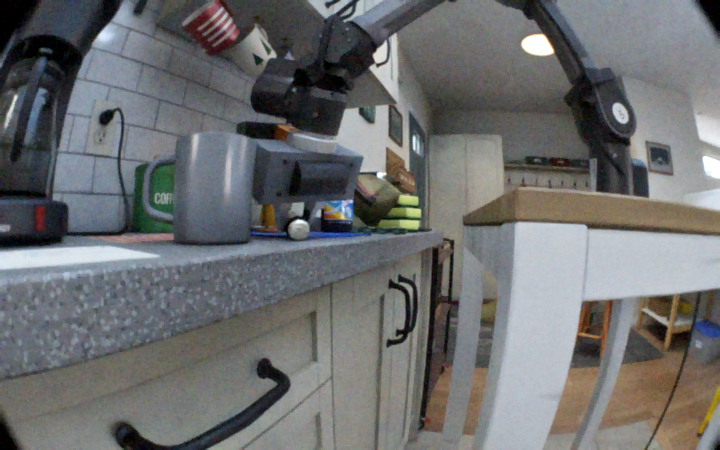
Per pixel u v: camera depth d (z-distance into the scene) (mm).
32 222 146
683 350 1334
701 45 771
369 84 999
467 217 449
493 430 137
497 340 157
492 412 138
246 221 278
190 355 190
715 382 681
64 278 79
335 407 418
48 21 93
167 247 214
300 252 258
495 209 192
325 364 390
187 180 242
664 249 112
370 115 1800
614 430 892
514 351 134
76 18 132
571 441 947
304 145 358
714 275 96
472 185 3665
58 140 251
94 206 442
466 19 2008
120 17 374
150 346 157
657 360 1386
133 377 140
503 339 142
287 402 305
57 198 350
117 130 472
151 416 152
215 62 710
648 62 1622
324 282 299
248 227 284
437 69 3028
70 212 385
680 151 1876
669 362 1276
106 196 470
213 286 168
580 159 3481
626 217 118
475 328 531
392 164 2189
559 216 128
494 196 3579
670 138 1924
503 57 2538
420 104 3410
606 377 461
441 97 3831
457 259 3759
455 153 3718
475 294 530
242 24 581
